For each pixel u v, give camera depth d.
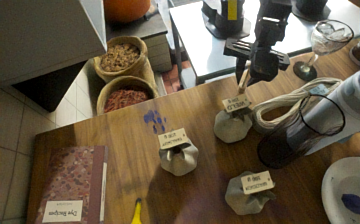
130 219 0.375
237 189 0.337
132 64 1.066
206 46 0.794
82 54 0.439
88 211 0.369
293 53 0.760
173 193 0.396
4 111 0.433
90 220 0.360
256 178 0.296
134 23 1.372
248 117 0.427
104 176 0.416
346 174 0.367
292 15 0.860
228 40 0.423
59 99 0.580
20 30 0.342
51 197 0.388
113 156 0.450
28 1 0.306
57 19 0.349
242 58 0.418
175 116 0.490
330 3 0.887
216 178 0.404
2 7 0.303
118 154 0.452
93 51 0.444
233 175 0.403
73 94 0.853
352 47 0.554
